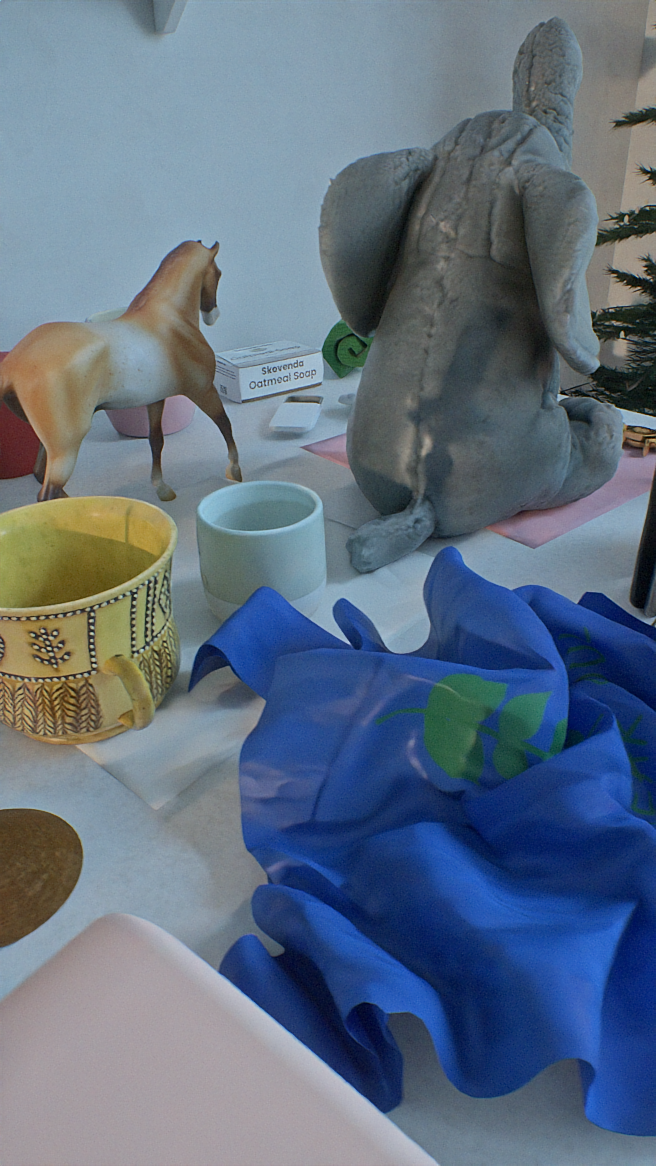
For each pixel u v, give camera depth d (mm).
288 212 789
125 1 605
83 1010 97
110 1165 81
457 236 401
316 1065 89
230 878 256
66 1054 92
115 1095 87
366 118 812
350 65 774
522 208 395
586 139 1090
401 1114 193
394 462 421
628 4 1045
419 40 822
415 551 446
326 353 736
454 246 402
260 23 691
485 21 876
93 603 268
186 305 455
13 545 332
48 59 583
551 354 446
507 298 409
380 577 422
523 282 413
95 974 102
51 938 238
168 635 317
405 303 417
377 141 834
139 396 426
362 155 827
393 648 366
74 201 638
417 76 838
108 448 600
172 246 714
